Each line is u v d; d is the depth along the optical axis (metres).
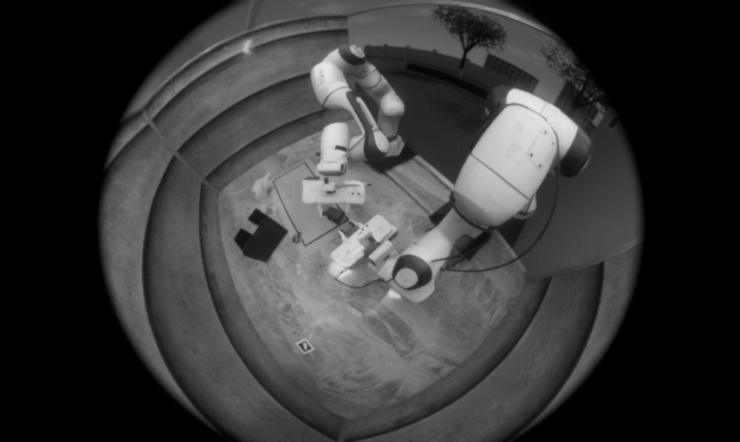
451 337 0.485
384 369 0.432
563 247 0.603
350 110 0.368
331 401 0.328
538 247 0.978
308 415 0.197
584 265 0.195
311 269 0.620
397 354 0.465
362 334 0.508
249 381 0.197
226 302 0.427
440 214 0.706
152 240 0.159
